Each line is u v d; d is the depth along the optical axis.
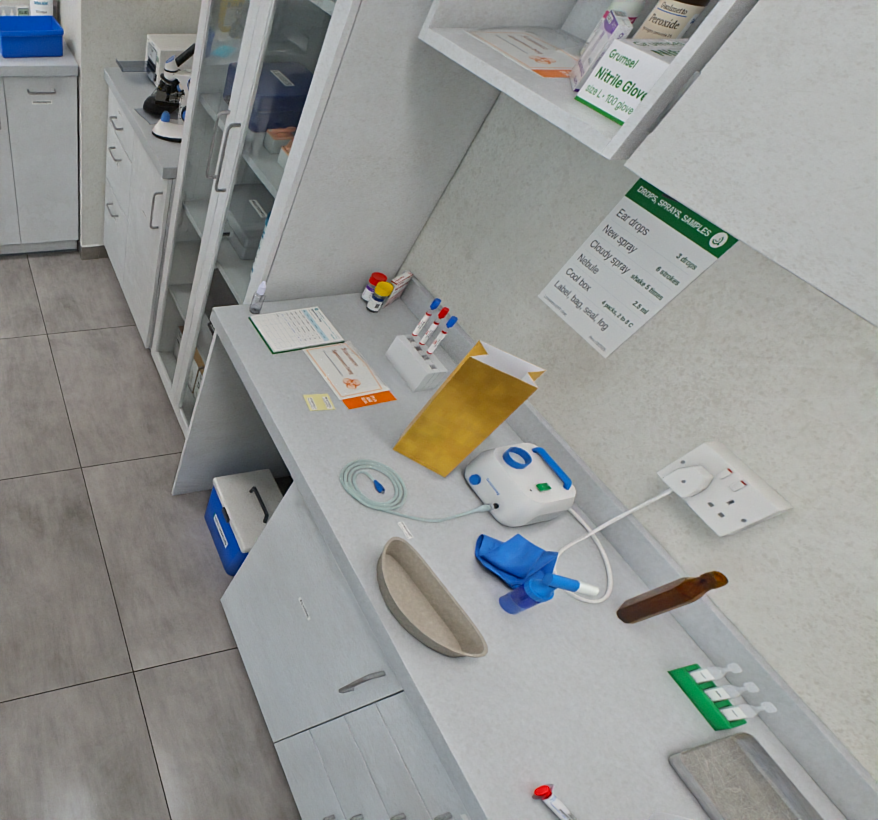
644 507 0.966
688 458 0.866
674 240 0.856
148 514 2.060
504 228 1.132
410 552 0.929
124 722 1.625
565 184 1.001
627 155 0.678
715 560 0.878
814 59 0.503
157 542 1.992
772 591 0.816
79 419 2.316
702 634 0.898
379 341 1.320
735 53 0.553
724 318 0.816
